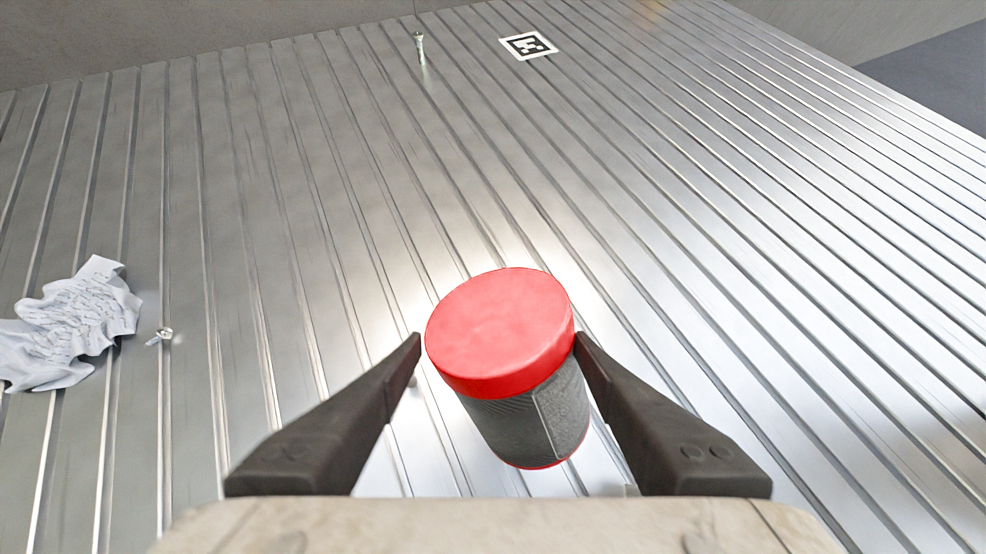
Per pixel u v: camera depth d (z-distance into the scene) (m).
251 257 0.396
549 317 0.143
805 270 0.399
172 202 0.421
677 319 0.359
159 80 0.560
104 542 0.252
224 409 0.309
